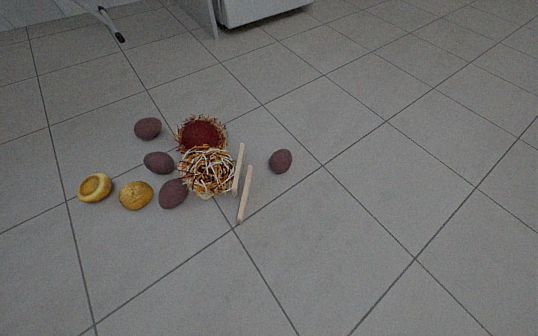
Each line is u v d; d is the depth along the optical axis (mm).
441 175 515
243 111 613
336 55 788
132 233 419
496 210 470
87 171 490
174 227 427
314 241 421
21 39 780
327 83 696
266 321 349
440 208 468
